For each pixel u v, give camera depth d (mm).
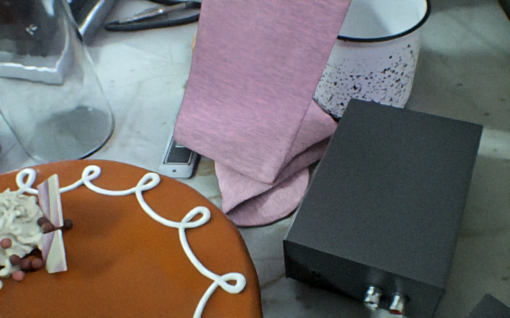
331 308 287
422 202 270
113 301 244
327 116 368
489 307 229
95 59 467
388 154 295
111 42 483
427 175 282
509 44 427
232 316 234
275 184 343
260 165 342
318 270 275
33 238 262
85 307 243
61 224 260
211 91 339
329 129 361
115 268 256
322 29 286
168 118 404
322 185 284
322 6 275
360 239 259
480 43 431
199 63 328
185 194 284
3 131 413
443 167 285
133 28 486
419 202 271
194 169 366
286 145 345
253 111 340
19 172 307
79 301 246
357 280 266
